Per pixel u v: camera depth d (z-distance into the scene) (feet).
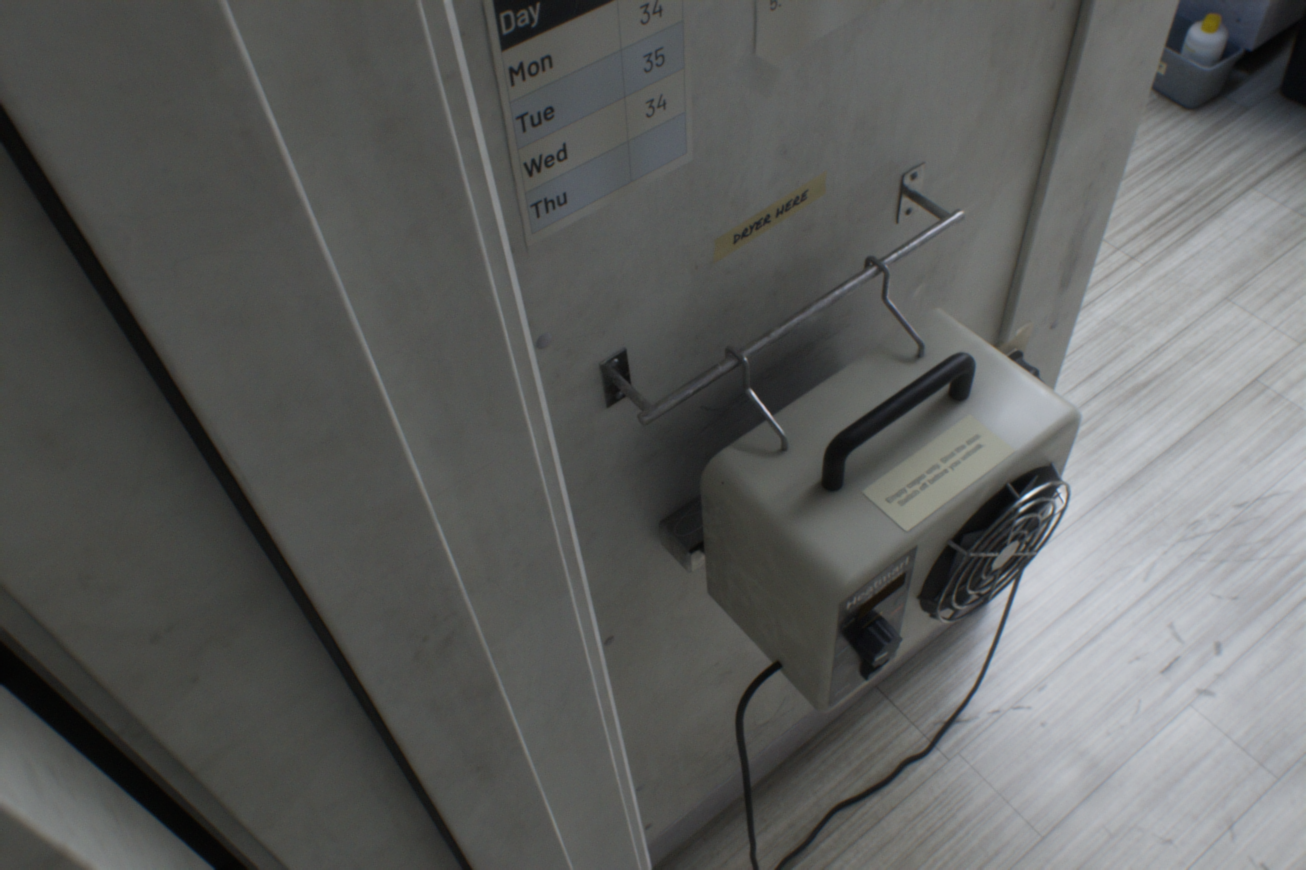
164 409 0.768
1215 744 5.347
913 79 2.757
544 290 2.393
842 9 2.442
